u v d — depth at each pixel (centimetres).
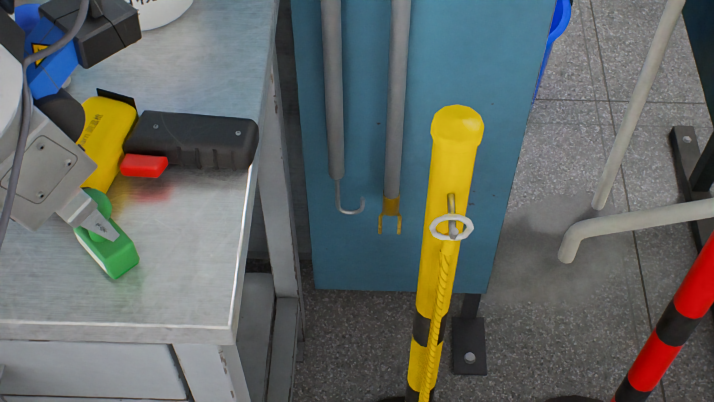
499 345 154.8
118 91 75.4
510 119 110.5
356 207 127.4
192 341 63.9
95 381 75.8
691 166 175.6
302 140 115.1
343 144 109.2
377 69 103.8
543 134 184.0
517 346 154.7
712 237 84.8
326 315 158.2
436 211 77.9
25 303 63.0
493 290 161.5
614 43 200.4
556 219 171.1
